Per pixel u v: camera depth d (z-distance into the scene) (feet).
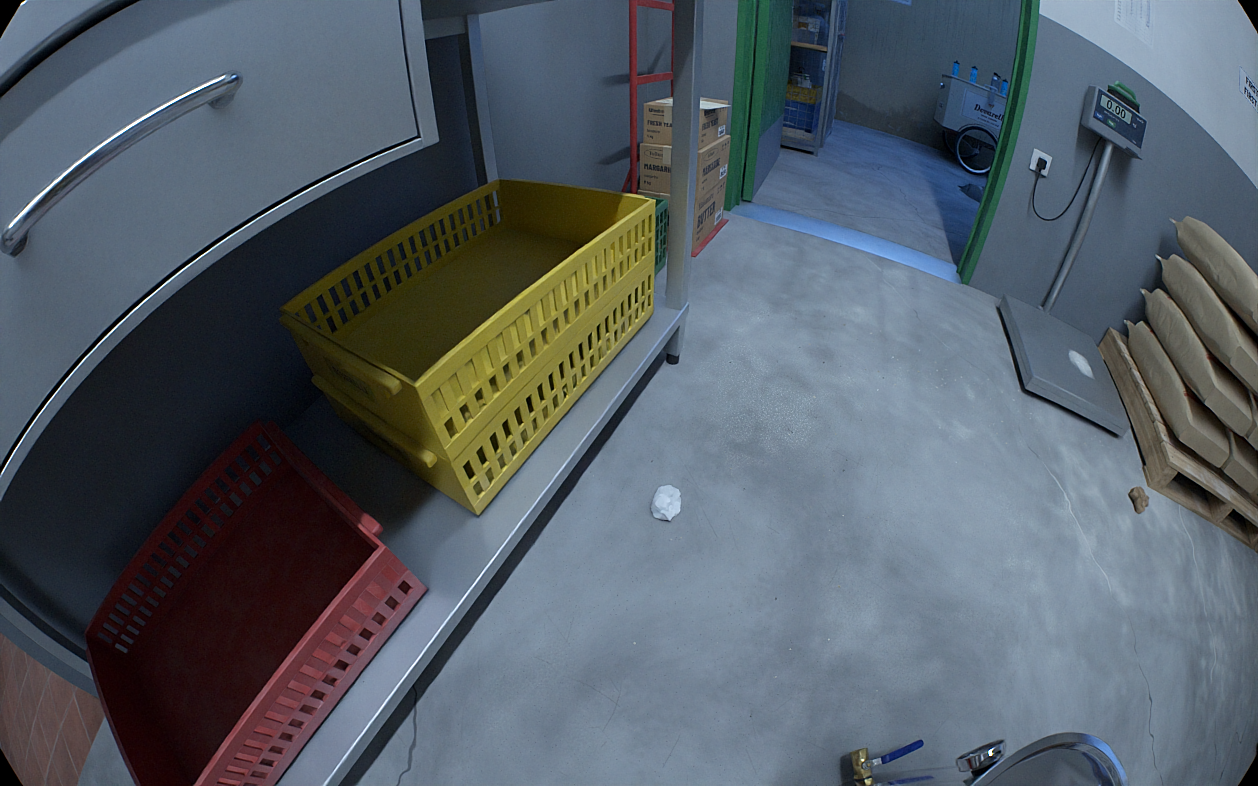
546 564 2.453
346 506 1.558
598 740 1.744
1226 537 1.476
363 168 0.720
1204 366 1.709
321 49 0.506
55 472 0.872
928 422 3.168
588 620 2.215
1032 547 2.255
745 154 5.827
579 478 2.889
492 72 3.063
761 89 5.086
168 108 0.262
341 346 1.610
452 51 2.613
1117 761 0.410
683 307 3.276
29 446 0.199
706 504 2.737
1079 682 1.436
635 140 4.429
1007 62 8.762
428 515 2.049
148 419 1.528
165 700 0.986
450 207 2.715
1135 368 3.051
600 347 2.644
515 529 2.015
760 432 3.147
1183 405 2.038
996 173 3.845
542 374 2.144
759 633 2.131
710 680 1.962
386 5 0.562
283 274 2.221
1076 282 3.810
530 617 2.218
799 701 1.835
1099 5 1.392
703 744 1.717
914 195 7.539
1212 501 1.792
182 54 0.277
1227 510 1.480
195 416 1.855
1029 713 1.440
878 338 3.952
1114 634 1.555
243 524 1.852
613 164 5.369
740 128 5.265
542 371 2.135
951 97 9.351
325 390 2.053
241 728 0.830
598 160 5.035
